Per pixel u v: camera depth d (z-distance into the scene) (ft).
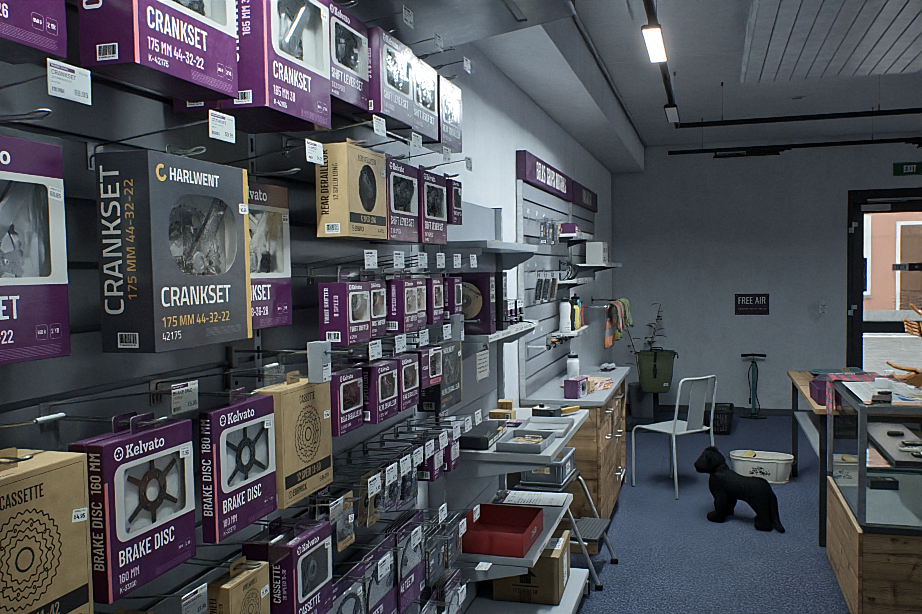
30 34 3.484
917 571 11.492
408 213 7.182
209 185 4.297
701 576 13.939
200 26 4.229
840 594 13.069
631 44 15.843
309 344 5.413
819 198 27.867
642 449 23.702
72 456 3.442
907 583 11.537
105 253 3.925
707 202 28.881
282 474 5.201
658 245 29.431
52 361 4.139
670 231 29.287
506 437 10.609
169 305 3.980
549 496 12.919
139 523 3.911
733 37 15.479
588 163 24.163
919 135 26.917
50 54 3.608
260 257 5.505
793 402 20.208
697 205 28.980
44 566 3.279
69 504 3.407
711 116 23.668
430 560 8.178
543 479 13.792
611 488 16.581
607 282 28.614
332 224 5.947
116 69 3.873
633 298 29.785
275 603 5.323
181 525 4.181
